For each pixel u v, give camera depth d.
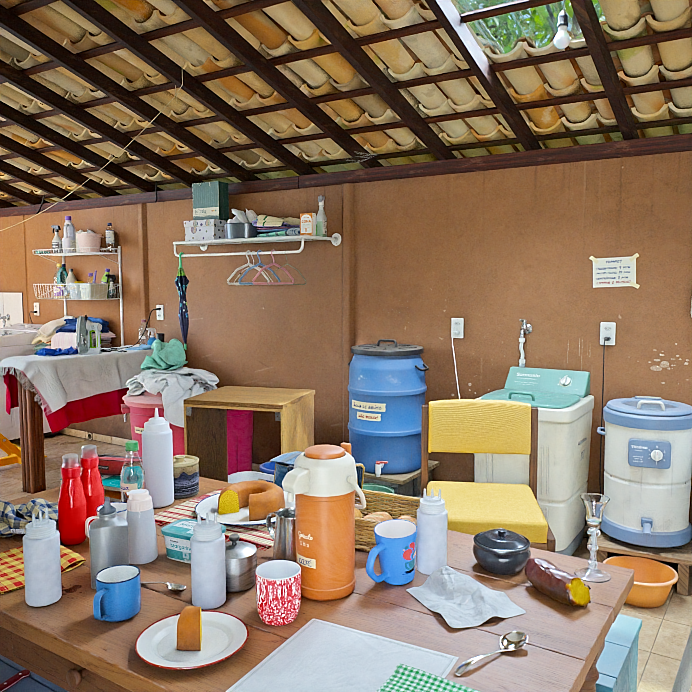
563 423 3.128
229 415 4.515
